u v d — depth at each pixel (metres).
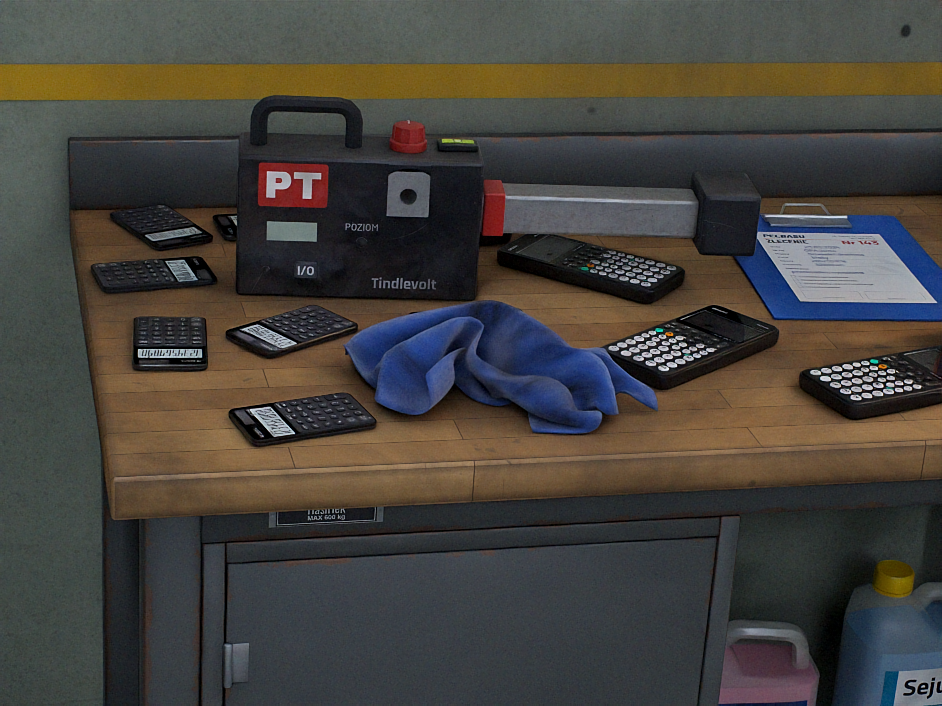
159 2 2.308
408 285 2.163
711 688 2.042
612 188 2.194
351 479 1.814
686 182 2.507
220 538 1.860
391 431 1.882
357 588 1.911
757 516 2.745
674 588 1.986
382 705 1.967
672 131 2.494
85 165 2.338
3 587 2.547
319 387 1.959
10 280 2.396
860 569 2.814
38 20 2.288
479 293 2.200
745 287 2.262
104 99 2.337
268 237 2.129
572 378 1.928
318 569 1.894
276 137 2.153
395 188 2.121
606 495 1.930
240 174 2.102
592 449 1.872
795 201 2.536
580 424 1.900
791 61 2.501
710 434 1.916
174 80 2.345
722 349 2.055
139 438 1.839
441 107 2.427
